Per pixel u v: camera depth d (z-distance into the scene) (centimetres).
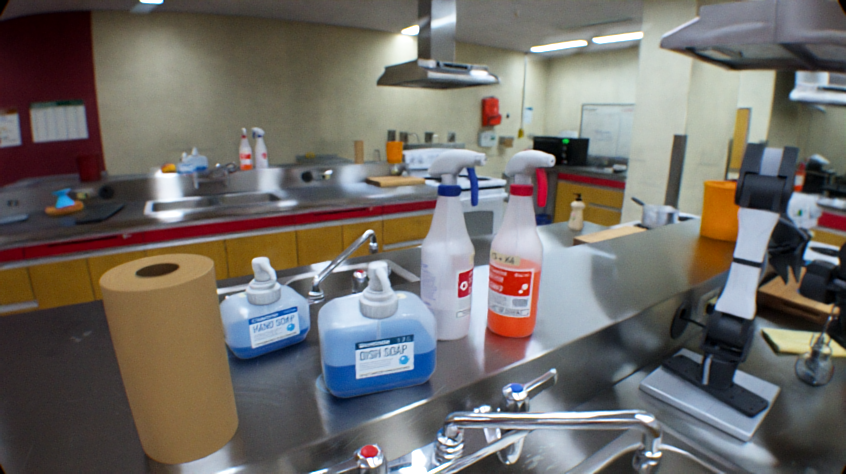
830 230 304.5
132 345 35.5
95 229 199.0
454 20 360.3
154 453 39.3
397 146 358.9
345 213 276.5
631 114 654.9
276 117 545.6
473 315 74.9
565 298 82.8
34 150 405.1
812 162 516.6
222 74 496.9
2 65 361.7
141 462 39.2
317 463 44.9
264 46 514.9
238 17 489.2
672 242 124.4
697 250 116.4
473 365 59.3
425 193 304.7
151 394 37.0
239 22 491.4
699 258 109.0
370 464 39.1
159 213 222.0
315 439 44.5
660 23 362.3
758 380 74.7
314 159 556.7
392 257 153.2
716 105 389.4
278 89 538.0
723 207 125.0
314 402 50.7
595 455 60.3
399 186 327.2
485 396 57.7
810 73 448.6
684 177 382.1
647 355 83.9
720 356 71.2
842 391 70.0
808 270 66.4
